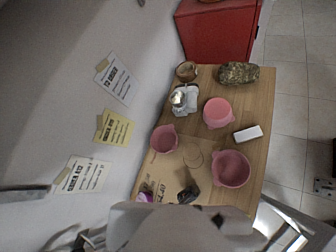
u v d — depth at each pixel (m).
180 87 0.540
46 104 0.223
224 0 0.439
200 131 0.508
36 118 0.213
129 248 0.062
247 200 0.374
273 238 0.821
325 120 0.927
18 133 0.192
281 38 1.319
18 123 0.189
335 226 0.699
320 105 0.974
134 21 0.364
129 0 0.326
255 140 0.422
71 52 0.241
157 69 0.533
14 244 0.204
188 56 0.732
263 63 1.307
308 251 0.294
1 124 0.170
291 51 1.226
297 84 1.105
